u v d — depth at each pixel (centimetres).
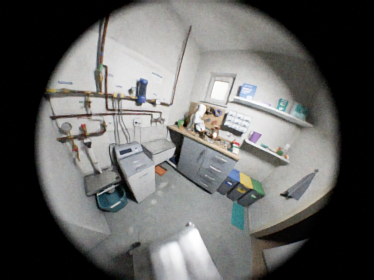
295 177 49.1
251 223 71.0
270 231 45.7
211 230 67.9
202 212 88.2
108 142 61.7
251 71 75.5
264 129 88.9
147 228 57.6
